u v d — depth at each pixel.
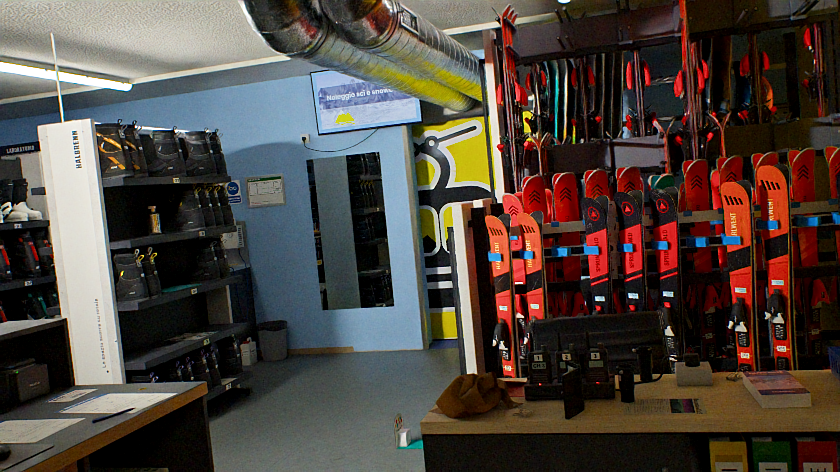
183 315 5.740
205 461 2.599
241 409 5.610
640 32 4.258
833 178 3.128
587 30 4.334
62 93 6.726
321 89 7.044
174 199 5.742
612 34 4.299
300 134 7.266
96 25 4.651
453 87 5.290
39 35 4.757
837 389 1.802
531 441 1.796
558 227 3.397
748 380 1.851
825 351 5.638
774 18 4.071
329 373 6.502
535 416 1.821
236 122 7.436
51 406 2.450
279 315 7.488
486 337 3.475
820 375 1.930
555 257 3.358
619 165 4.349
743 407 1.738
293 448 4.595
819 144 4.064
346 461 4.277
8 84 6.235
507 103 4.137
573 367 1.867
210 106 7.497
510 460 1.814
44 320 2.711
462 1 4.943
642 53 6.377
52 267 6.245
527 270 3.342
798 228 3.172
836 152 3.092
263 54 6.026
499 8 5.240
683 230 3.656
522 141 4.264
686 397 1.855
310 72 7.047
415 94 5.542
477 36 6.142
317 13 3.523
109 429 2.120
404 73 4.920
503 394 1.957
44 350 2.741
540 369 1.961
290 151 7.309
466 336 3.406
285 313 7.469
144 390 2.550
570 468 1.776
